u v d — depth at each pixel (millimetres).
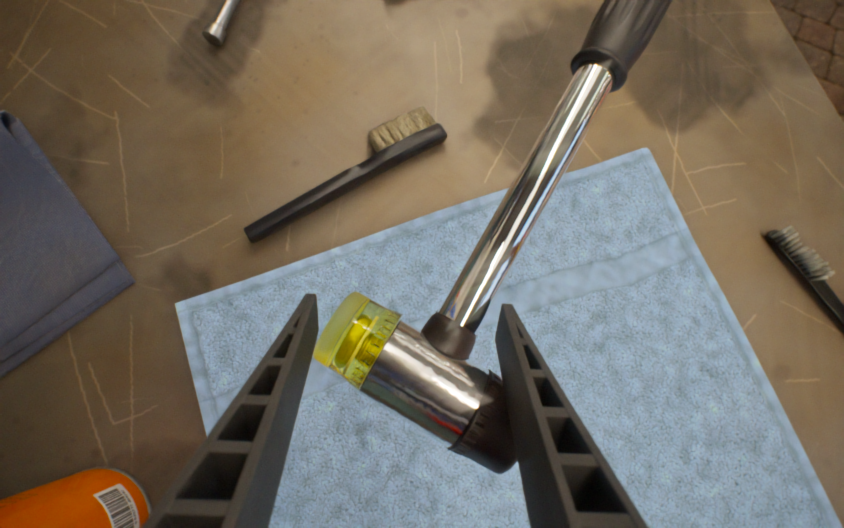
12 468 263
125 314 285
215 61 328
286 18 338
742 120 331
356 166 297
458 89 329
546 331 287
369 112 323
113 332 282
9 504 197
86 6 335
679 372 284
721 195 317
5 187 286
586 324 289
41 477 262
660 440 274
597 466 105
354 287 289
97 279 285
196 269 293
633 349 286
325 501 261
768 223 313
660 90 335
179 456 267
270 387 131
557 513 98
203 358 276
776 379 289
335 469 265
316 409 272
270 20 337
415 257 295
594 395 279
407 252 296
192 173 308
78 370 276
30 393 273
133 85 321
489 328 286
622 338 288
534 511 113
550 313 290
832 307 294
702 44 345
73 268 284
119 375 277
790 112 334
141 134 313
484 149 319
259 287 287
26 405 271
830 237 312
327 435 269
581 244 301
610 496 101
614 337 288
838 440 282
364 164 298
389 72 330
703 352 287
